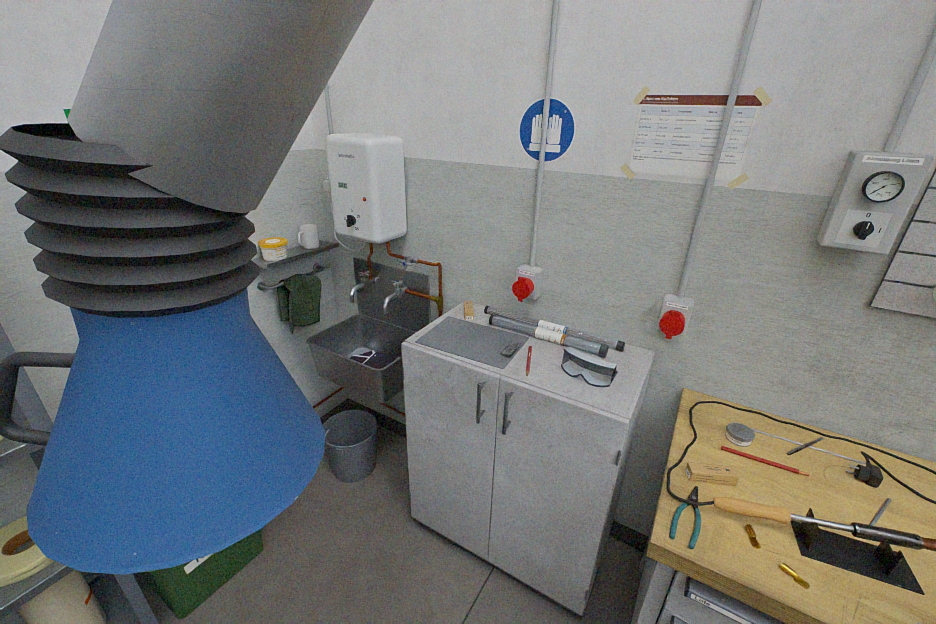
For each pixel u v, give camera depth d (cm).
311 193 192.3
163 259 35.1
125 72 29.4
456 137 150.7
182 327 38.9
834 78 96.4
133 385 38.5
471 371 130.0
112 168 30.9
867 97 94.8
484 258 163.5
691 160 116.4
